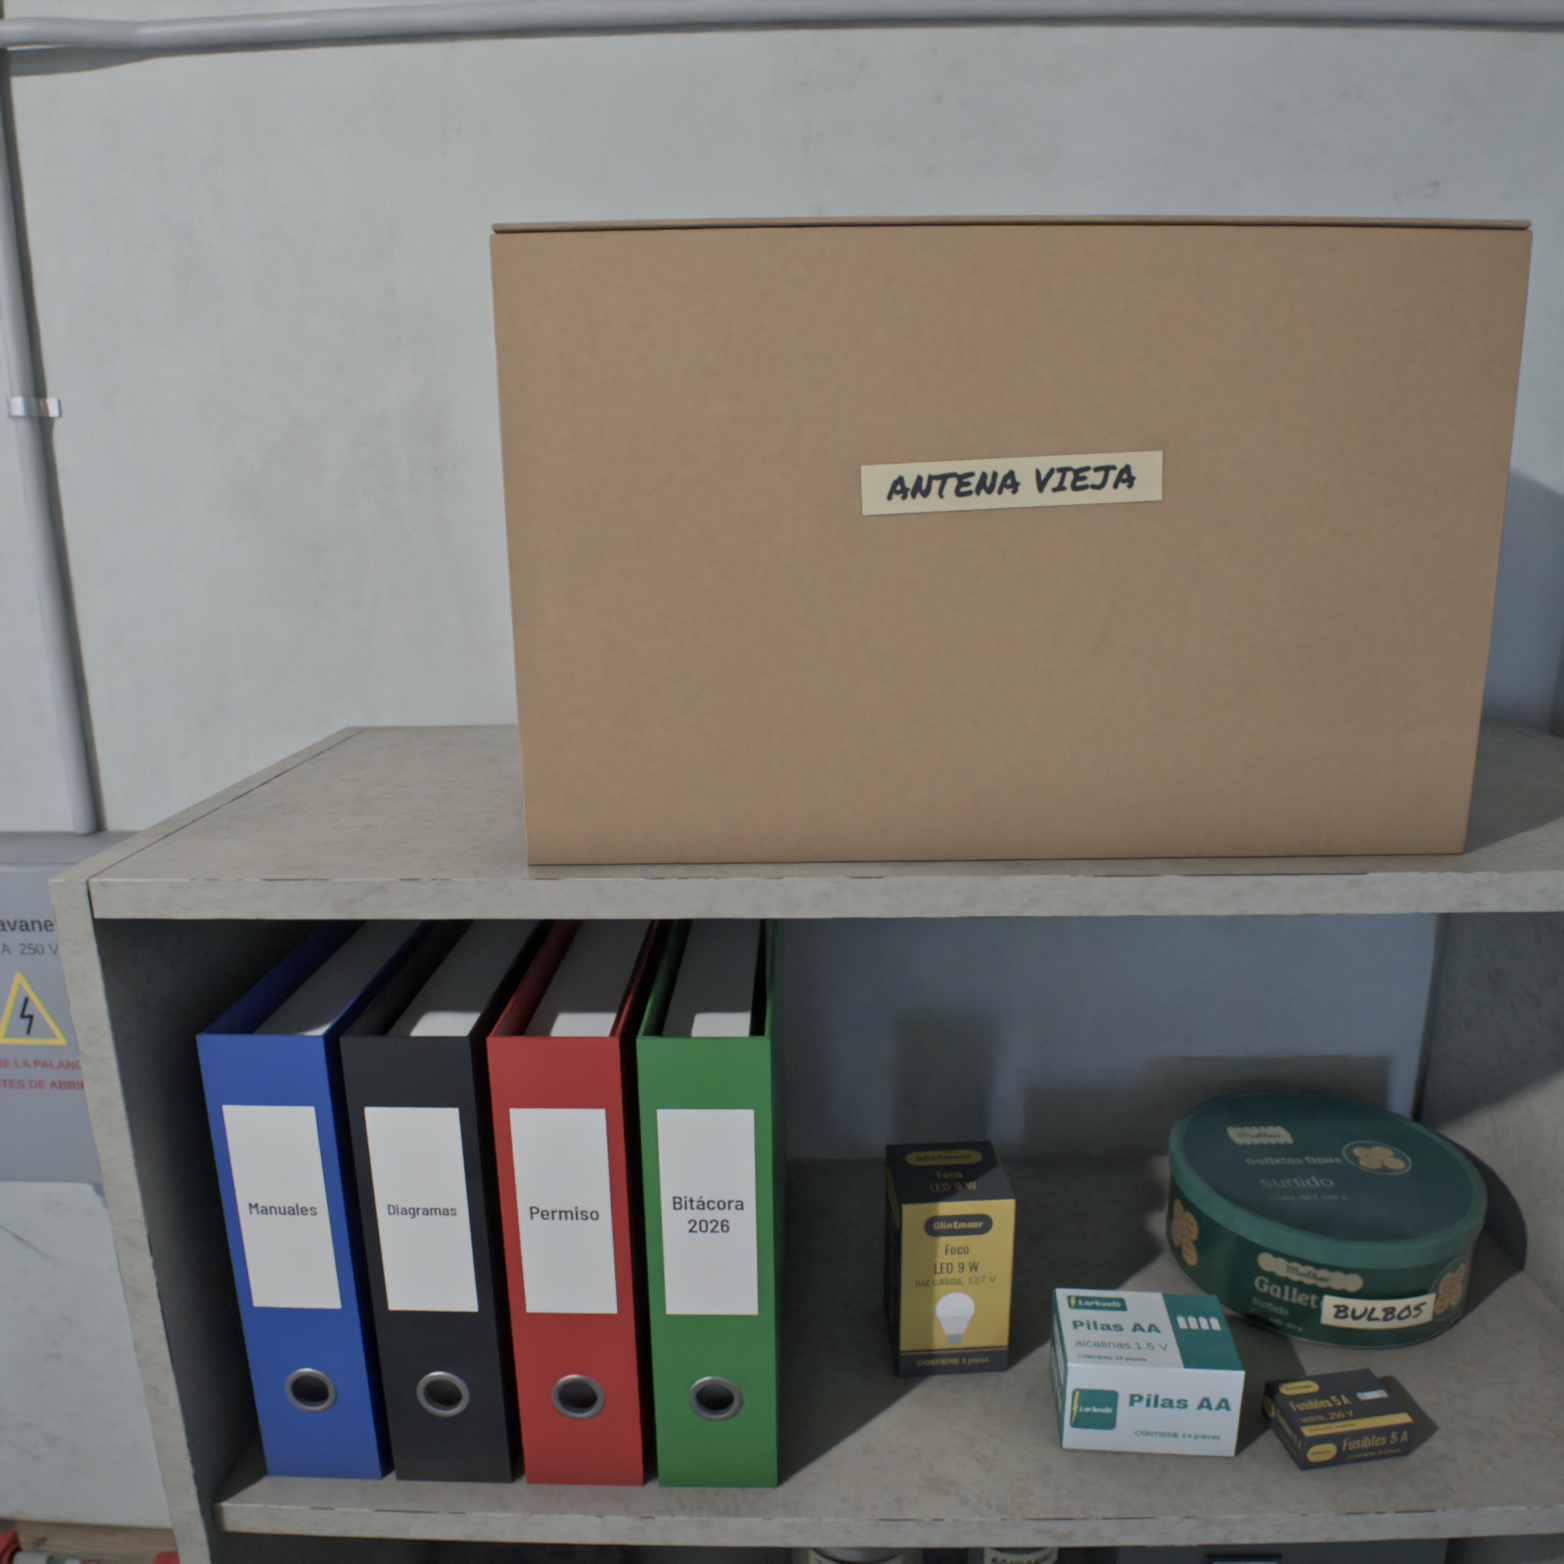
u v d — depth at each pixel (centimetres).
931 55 72.6
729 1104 53.5
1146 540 46.5
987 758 48.6
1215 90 72.7
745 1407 57.5
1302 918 85.6
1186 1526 56.4
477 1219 55.3
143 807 85.7
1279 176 73.8
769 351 44.9
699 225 43.9
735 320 44.6
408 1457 58.8
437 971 65.3
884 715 48.2
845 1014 88.2
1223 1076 88.8
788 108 73.6
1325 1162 74.0
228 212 75.8
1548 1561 69.9
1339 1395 60.9
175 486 80.1
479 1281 56.1
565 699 48.2
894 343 44.8
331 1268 56.1
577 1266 55.7
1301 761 48.6
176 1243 55.2
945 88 73.1
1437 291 44.2
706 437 45.7
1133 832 49.4
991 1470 59.5
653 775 48.9
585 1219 55.1
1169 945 86.3
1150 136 73.4
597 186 75.0
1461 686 47.8
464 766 68.8
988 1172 66.4
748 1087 53.3
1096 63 72.5
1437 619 47.2
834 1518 56.7
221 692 83.5
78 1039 50.5
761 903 48.3
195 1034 57.5
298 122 74.4
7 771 85.3
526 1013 59.6
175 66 73.7
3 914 78.1
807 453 45.8
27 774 85.3
